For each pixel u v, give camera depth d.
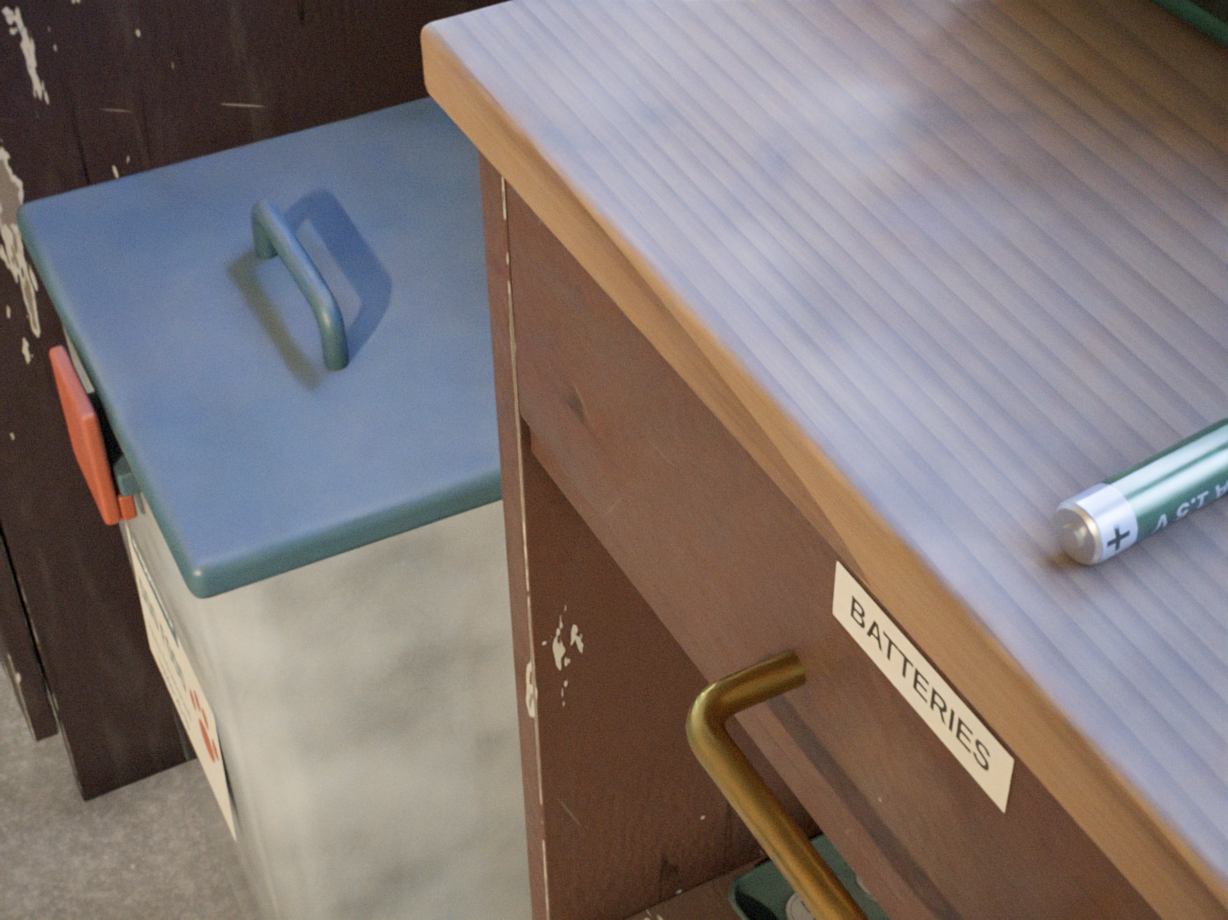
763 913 0.877
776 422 0.465
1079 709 0.395
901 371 0.473
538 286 0.608
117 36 1.107
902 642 0.468
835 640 0.502
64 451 1.254
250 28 1.144
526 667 0.758
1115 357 0.476
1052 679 0.401
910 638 0.465
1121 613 0.414
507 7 0.601
